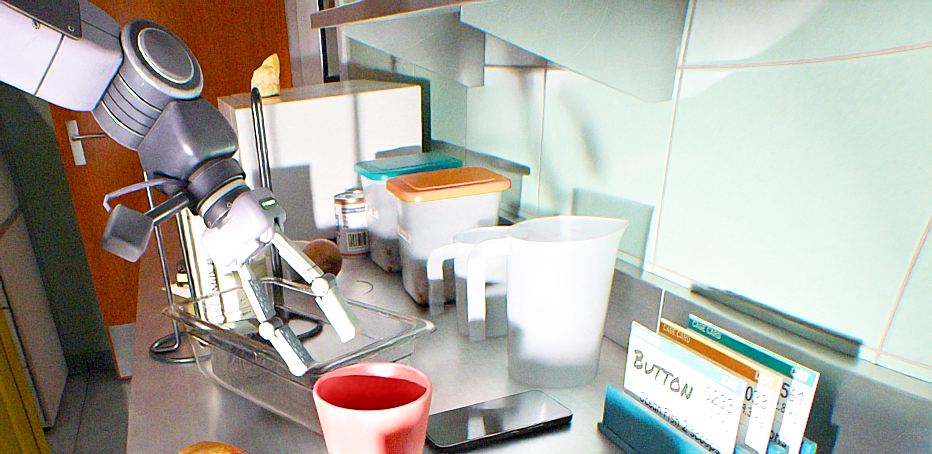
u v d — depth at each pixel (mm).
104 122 492
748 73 687
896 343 591
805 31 632
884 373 593
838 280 628
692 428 622
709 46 728
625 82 770
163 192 499
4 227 2749
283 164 1417
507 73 1141
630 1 736
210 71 2875
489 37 1181
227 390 917
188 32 2802
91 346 3439
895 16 572
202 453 643
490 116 1225
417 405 618
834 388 619
